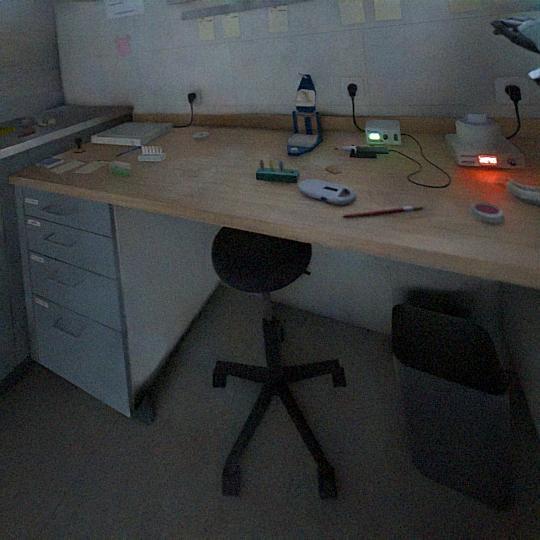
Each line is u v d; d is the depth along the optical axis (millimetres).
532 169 772
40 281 1092
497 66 1001
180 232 1195
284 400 920
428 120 1074
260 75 1369
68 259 1018
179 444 921
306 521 751
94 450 929
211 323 1303
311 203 730
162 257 1097
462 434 753
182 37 1550
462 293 1064
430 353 941
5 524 800
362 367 1073
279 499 791
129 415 916
